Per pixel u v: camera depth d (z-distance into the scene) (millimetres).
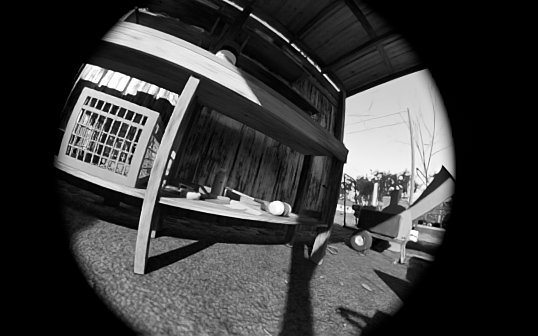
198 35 682
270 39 962
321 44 1352
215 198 761
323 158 1657
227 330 268
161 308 267
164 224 850
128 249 449
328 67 1561
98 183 316
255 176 1199
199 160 966
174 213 874
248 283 526
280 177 1316
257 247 963
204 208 494
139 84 730
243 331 275
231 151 1076
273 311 381
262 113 782
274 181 1302
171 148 437
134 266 351
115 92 651
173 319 248
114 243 432
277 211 722
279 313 374
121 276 301
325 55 1473
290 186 1381
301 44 1411
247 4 1031
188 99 446
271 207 753
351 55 1253
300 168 1449
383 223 1196
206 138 985
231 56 518
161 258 503
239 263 683
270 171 1258
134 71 558
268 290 503
